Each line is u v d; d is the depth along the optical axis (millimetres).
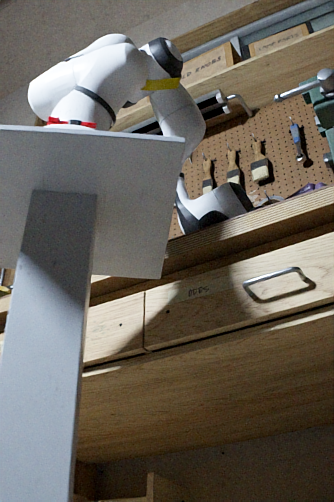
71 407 656
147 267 1014
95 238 950
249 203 1385
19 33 3224
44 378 675
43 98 1087
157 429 1330
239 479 1446
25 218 911
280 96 919
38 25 3183
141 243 959
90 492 1570
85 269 778
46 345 702
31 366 682
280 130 2050
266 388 1125
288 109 2090
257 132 2108
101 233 939
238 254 1060
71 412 652
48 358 692
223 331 976
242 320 950
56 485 597
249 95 2137
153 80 1355
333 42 1923
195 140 1412
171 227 2069
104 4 3076
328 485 1313
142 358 1041
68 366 688
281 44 2012
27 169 821
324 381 1101
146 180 838
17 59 3377
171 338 1007
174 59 1329
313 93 934
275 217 1000
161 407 1211
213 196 1378
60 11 3109
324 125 932
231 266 1026
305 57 1983
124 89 1044
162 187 849
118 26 3196
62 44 3295
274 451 1441
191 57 2941
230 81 2087
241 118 2200
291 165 1928
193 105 1415
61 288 756
